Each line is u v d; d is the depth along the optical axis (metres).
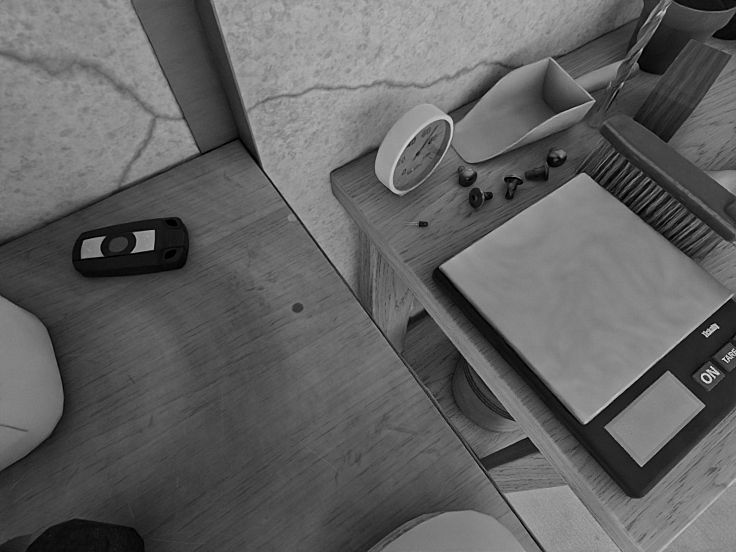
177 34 0.286
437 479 0.253
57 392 0.262
